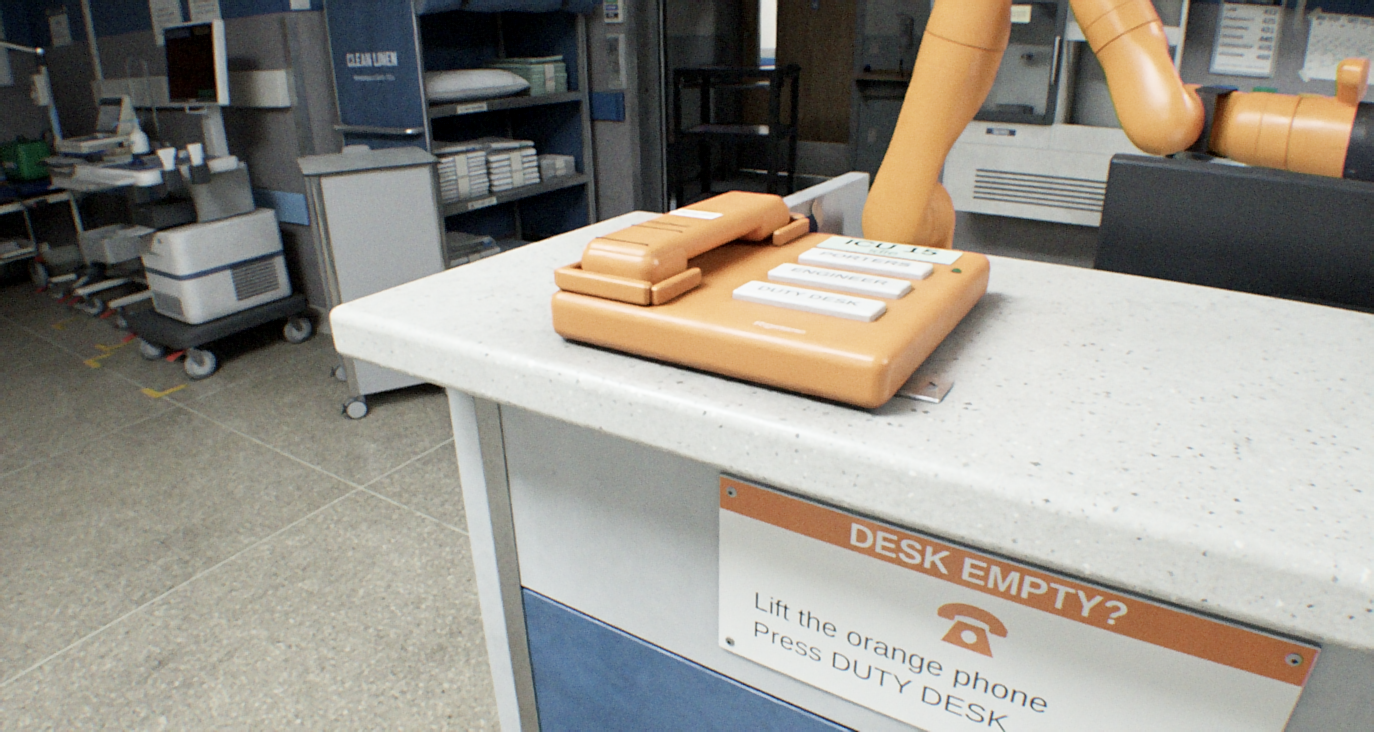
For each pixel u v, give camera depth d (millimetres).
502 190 3557
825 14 6762
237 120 3498
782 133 4936
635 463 495
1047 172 2623
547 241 644
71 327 3742
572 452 522
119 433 2683
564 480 537
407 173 2580
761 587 470
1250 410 347
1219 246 562
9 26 4361
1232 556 259
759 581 469
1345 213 507
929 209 965
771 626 477
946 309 405
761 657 491
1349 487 284
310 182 2445
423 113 3051
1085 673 377
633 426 387
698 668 532
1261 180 528
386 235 2616
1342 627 245
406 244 2658
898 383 352
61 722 1481
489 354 427
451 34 3726
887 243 506
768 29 9063
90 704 1534
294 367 3230
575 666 607
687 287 414
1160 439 324
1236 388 370
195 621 1795
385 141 3214
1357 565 241
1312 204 517
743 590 479
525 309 486
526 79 3613
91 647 1693
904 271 437
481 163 3425
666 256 411
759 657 492
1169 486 290
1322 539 254
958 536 314
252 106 3316
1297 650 317
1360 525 261
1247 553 257
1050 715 395
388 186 2565
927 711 437
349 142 3335
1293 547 252
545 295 511
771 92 4711
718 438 361
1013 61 2879
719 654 516
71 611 1804
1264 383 375
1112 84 768
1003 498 298
